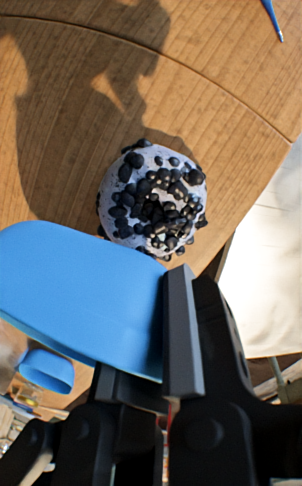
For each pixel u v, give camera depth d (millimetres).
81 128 126
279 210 197
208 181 140
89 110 120
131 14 84
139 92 113
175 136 127
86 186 147
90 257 55
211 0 73
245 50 91
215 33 88
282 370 2010
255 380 2121
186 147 130
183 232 124
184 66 104
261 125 117
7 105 115
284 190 186
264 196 192
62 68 104
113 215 119
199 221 127
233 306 267
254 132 120
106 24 88
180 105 116
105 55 100
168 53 99
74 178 144
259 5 69
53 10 78
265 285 247
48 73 105
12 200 155
